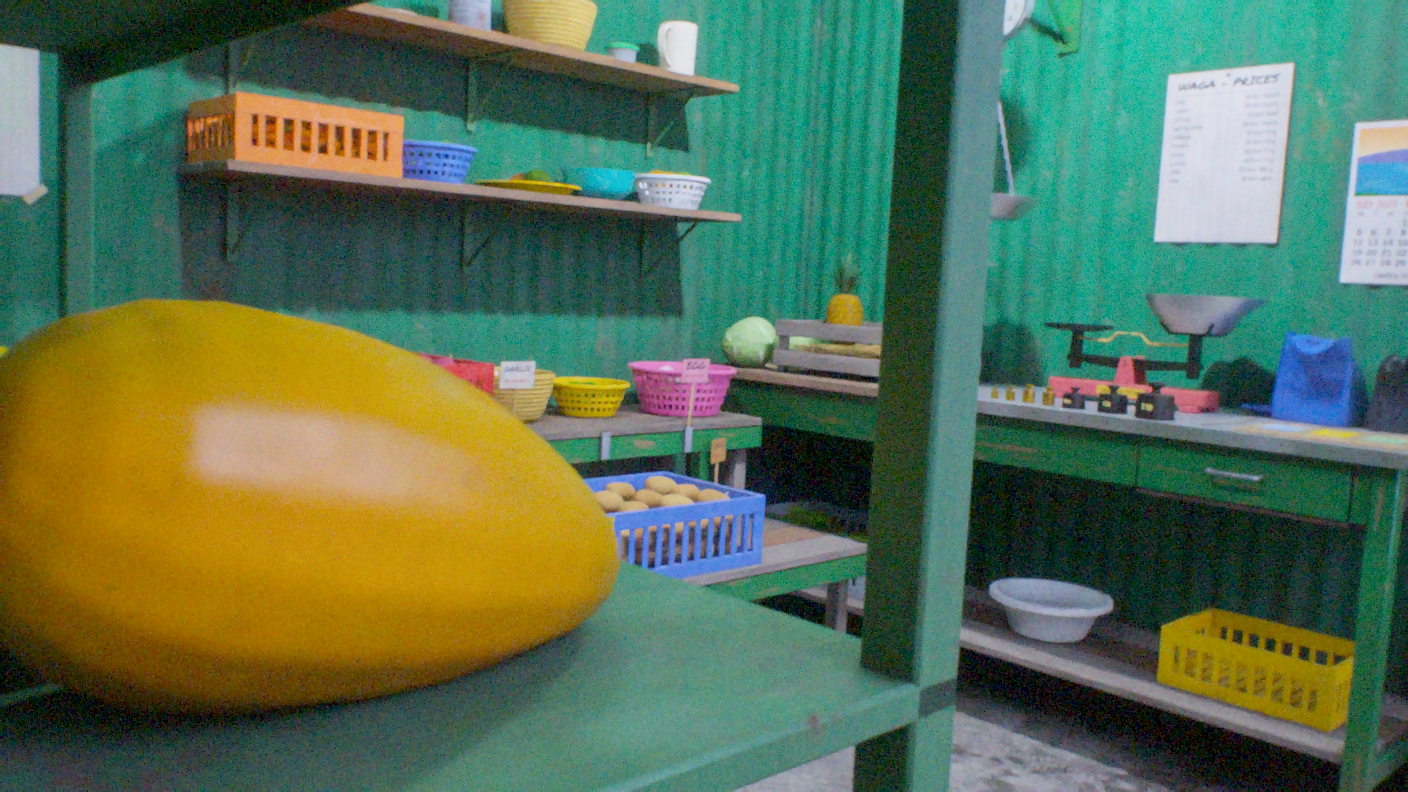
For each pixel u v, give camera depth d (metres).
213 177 2.467
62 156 1.054
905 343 0.372
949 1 0.356
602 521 0.391
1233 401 2.853
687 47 3.156
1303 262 2.728
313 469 0.282
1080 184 3.134
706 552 2.582
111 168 2.362
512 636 0.352
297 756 0.296
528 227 3.073
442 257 2.914
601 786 0.287
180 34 0.887
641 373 3.112
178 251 2.465
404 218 2.821
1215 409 2.719
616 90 3.235
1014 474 3.301
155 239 2.439
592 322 3.254
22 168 2.246
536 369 2.954
